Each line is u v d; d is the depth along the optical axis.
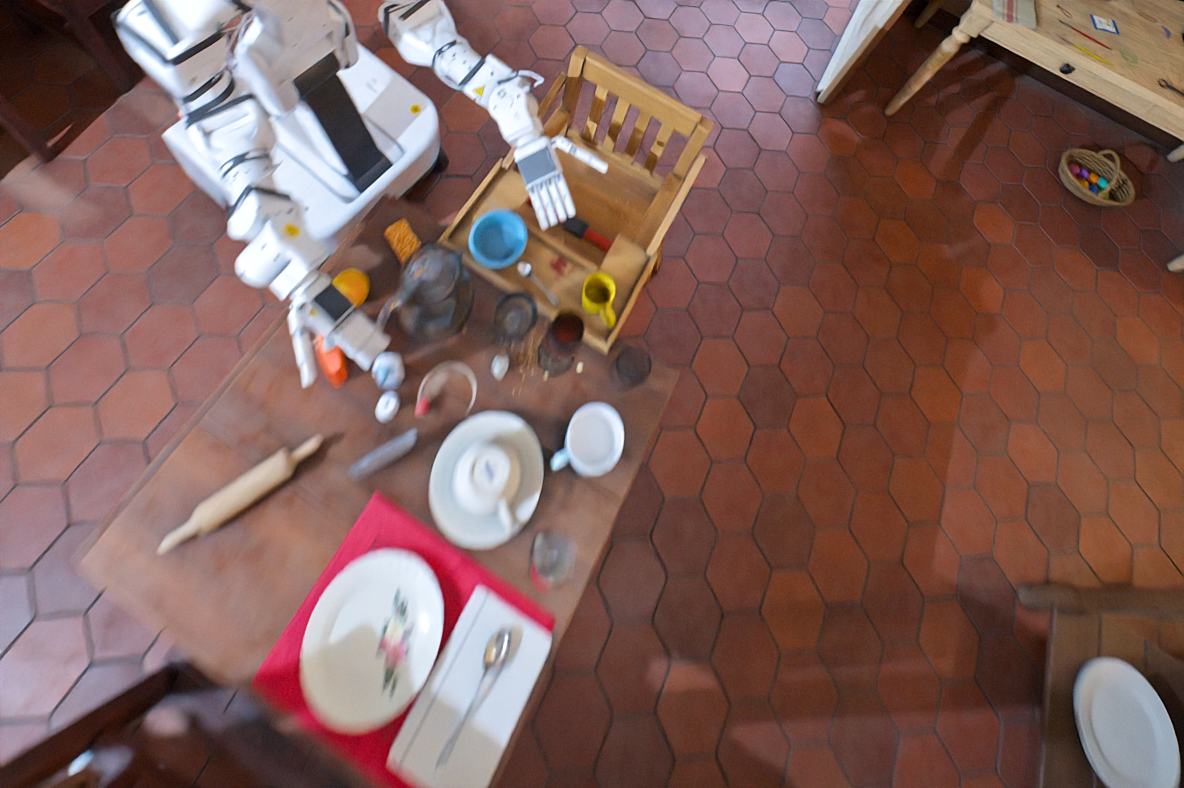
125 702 1.067
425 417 1.281
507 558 1.185
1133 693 1.729
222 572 1.101
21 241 1.956
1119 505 2.155
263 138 1.420
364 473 1.183
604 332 1.419
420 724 1.041
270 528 1.144
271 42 1.498
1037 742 1.772
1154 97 2.216
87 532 1.633
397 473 1.223
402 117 2.016
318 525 1.159
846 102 2.869
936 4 3.072
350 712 1.027
